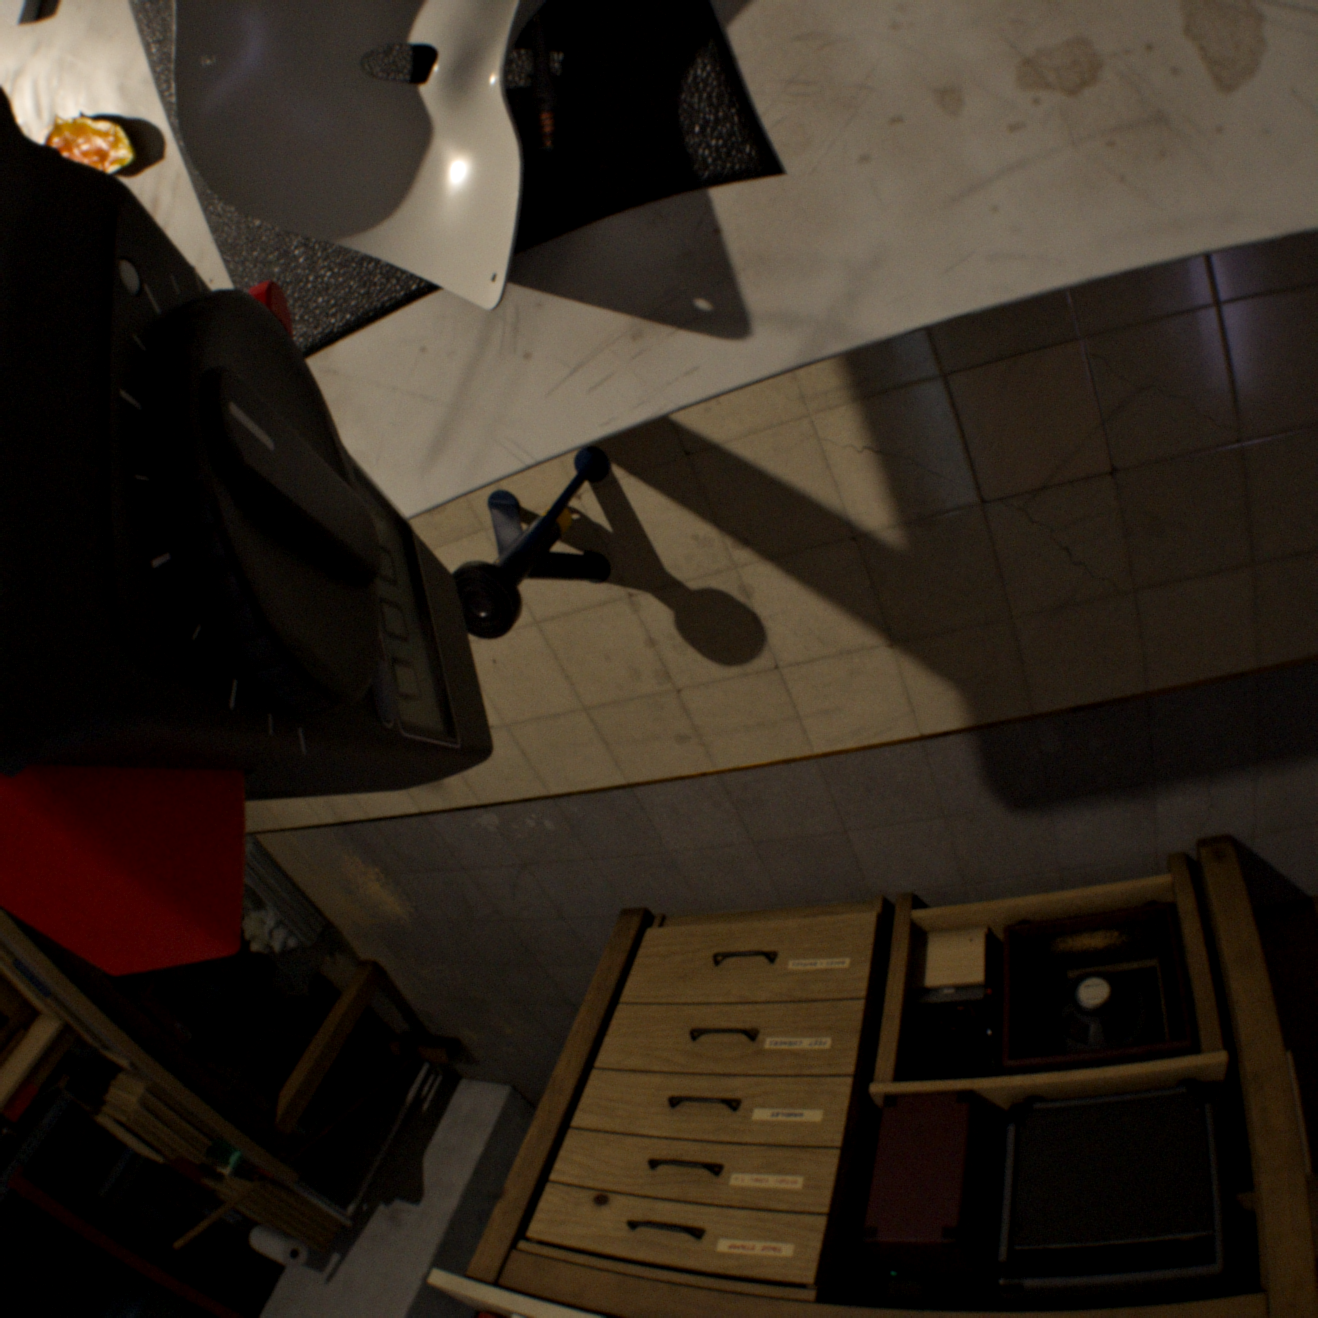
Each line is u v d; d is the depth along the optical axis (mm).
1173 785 1252
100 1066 1819
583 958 2077
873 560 1198
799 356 263
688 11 202
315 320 303
